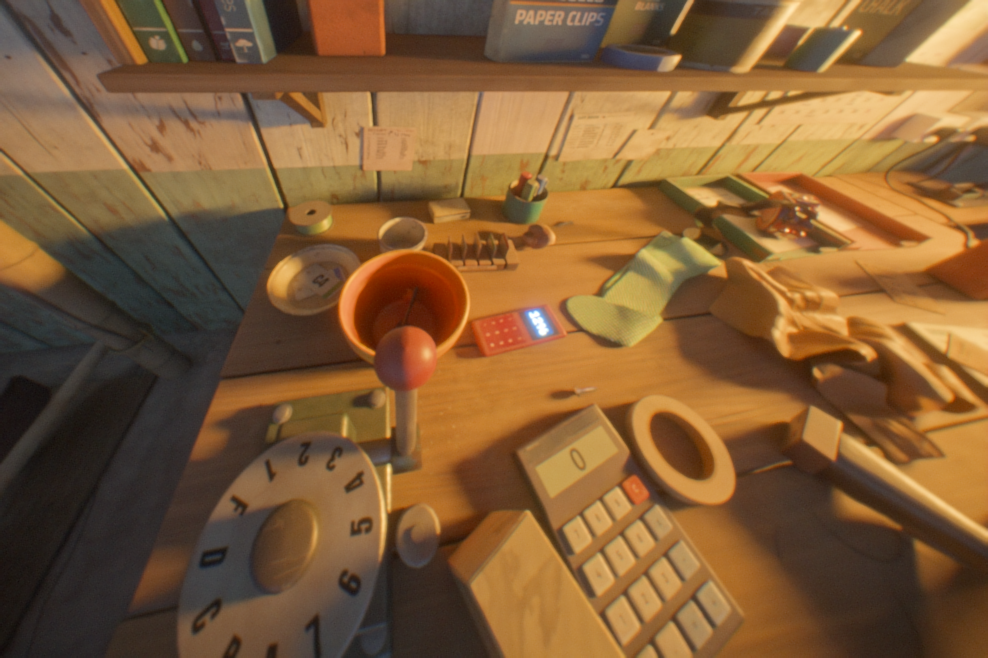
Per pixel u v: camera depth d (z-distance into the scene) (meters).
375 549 0.198
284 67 0.258
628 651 0.219
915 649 0.230
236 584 0.184
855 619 0.240
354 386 0.360
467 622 0.231
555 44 0.311
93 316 0.622
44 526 0.625
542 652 0.159
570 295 0.479
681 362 0.401
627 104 0.590
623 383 0.376
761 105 0.542
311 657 0.166
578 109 0.582
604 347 0.413
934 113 0.724
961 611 0.246
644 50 0.348
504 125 0.582
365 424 0.321
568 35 0.308
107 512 0.654
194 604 0.178
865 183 0.819
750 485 0.303
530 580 0.178
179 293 0.797
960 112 0.741
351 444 0.241
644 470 0.307
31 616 0.547
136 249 0.665
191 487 0.284
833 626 0.237
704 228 0.566
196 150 0.525
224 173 0.565
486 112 0.557
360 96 0.501
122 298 0.776
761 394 0.373
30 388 0.690
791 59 0.352
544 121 0.589
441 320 0.405
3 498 0.654
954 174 0.958
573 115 0.590
